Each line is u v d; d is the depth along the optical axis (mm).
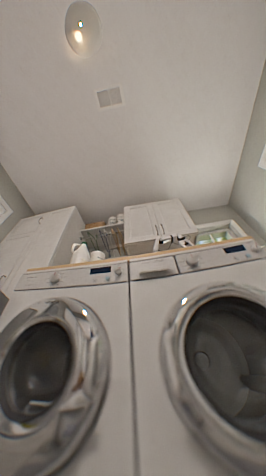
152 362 407
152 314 523
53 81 1162
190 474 234
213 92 1244
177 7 872
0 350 452
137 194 2071
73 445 276
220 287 486
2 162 1641
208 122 1432
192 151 1657
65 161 1703
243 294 452
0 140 1468
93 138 1542
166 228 1407
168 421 302
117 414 328
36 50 1007
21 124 1383
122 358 431
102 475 252
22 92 1196
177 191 2044
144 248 1434
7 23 885
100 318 547
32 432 288
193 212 2225
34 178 1823
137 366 406
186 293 529
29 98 1234
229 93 1243
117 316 542
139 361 416
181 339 402
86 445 291
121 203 2168
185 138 1556
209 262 628
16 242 1477
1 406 342
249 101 1279
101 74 1150
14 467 249
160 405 328
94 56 1061
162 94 1268
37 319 532
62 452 264
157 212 1620
